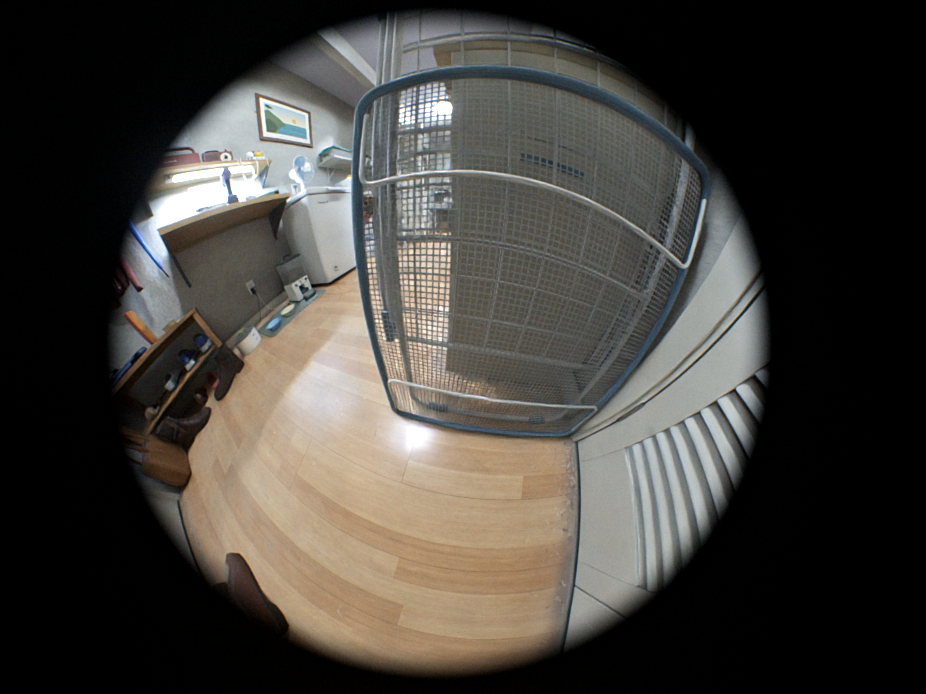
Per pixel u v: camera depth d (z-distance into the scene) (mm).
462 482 287
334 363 546
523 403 260
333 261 1052
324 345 617
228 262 422
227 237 342
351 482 267
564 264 141
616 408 193
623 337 171
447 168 2340
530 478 271
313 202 631
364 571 98
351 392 462
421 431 386
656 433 83
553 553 105
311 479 245
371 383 491
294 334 680
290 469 245
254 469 195
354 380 496
